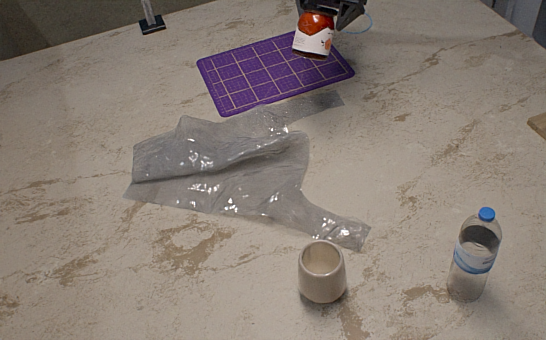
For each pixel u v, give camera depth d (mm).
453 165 905
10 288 827
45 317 785
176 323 755
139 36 1301
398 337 707
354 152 951
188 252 838
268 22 1282
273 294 771
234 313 757
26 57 1291
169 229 875
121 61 1234
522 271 755
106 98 1141
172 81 1158
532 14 1797
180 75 1170
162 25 1303
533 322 702
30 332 770
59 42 2571
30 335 767
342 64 1130
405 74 1088
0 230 912
